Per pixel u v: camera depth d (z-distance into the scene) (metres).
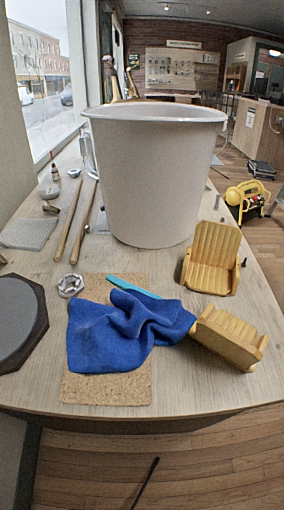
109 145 0.329
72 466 0.625
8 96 0.569
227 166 2.960
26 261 0.436
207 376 0.272
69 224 0.522
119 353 0.275
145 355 0.276
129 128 0.294
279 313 0.344
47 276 0.406
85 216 0.540
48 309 0.350
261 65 4.479
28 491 0.506
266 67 4.499
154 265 0.433
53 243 0.481
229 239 0.391
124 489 0.574
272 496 0.514
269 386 0.254
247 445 0.680
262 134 2.680
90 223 0.540
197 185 0.392
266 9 2.631
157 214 0.401
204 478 0.600
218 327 0.233
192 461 0.652
